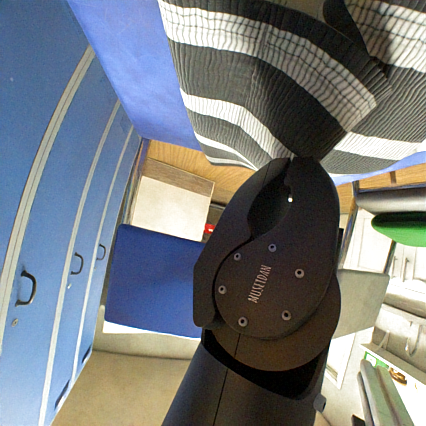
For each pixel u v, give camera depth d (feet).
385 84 0.232
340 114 0.288
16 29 0.727
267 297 0.210
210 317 0.224
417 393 2.904
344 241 1.332
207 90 0.443
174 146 4.686
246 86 0.408
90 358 5.500
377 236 3.907
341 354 5.413
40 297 1.563
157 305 1.056
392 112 0.313
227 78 0.396
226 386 0.182
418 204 0.917
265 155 0.523
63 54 1.100
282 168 0.380
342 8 0.186
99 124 2.028
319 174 0.314
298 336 0.196
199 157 5.125
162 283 1.056
